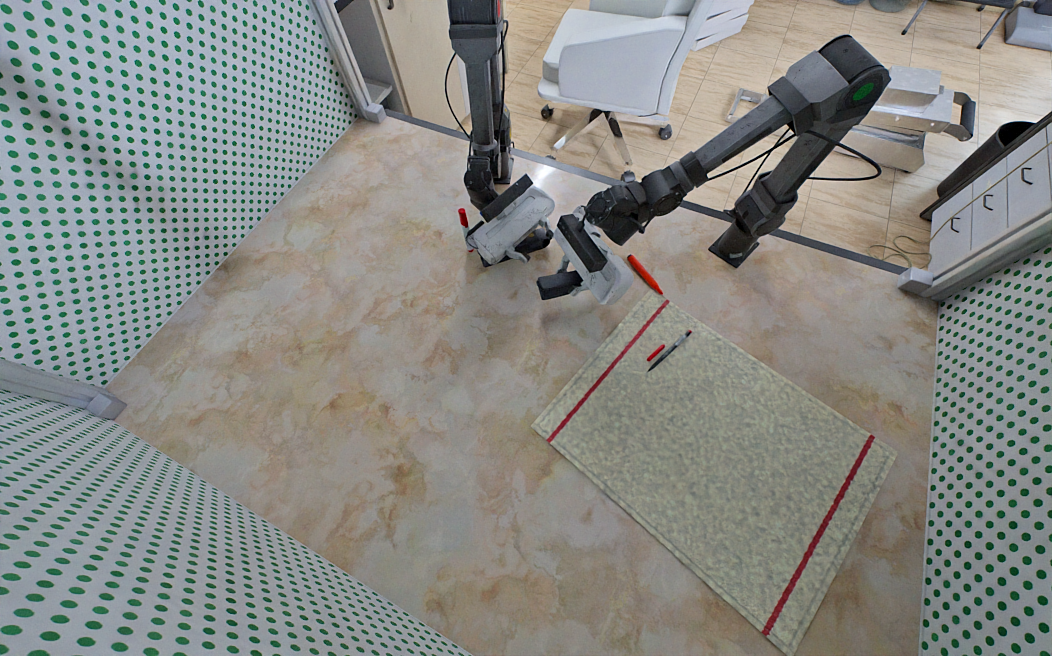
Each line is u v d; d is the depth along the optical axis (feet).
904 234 6.029
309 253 3.166
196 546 1.635
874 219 6.175
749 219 2.589
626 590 2.094
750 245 2.784
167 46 2.344
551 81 5.806
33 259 2.177
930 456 2.296
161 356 2.832
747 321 2.724
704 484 2.285
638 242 3.054
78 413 2.431
